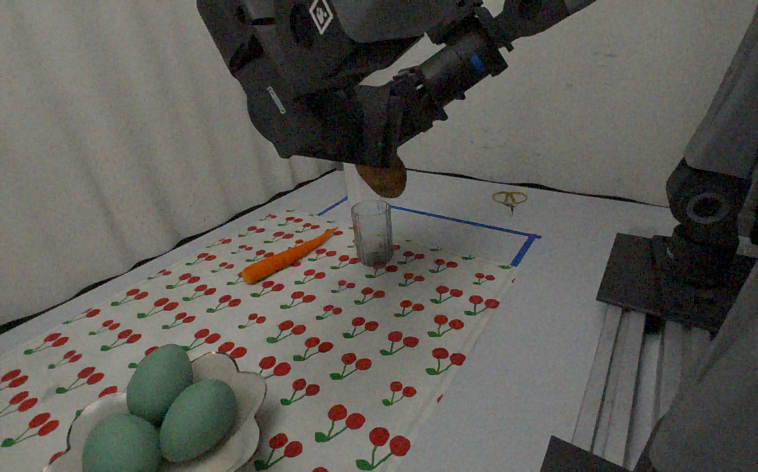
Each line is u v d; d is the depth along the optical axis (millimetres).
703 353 173
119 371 505
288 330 549
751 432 127
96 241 683
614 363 414
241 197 926
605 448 329
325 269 680
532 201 857
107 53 646
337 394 447
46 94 589
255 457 388
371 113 365
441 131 1017
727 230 432
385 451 382
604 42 745
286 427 415
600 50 753
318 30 208
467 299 578
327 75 221
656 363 450
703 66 669
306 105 273
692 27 655
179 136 768
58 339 571
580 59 772
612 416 354
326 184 1052
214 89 811
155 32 699
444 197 914
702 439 140
